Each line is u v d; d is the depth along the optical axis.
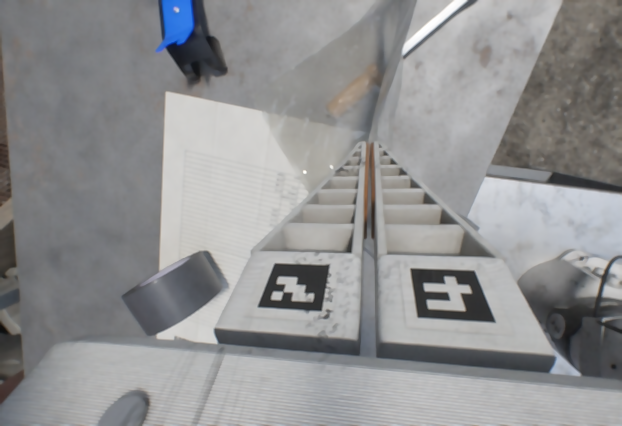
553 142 1.026
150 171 0.433
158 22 0.374
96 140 0.434
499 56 0.320
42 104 0.434
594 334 0.390
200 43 0.334
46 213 0.487
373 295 0.423
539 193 0.505
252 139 0.393
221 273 0.458
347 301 0.058
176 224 0.449
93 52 0.399
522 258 0.539
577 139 1.011
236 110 0.386
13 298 0.541
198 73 0.380
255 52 0.363
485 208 0.527
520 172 0.884
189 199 0.433
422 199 0.097
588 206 0.498
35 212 0.491
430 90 0.341
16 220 0.503
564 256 0.517
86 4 0.383
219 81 0.380
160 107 0.403
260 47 0.360
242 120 0.388
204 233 0.444
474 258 0.064
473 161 0.353
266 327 0.054
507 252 0.541
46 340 0.571
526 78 0.321
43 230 0.498
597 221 0.501
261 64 0.365
